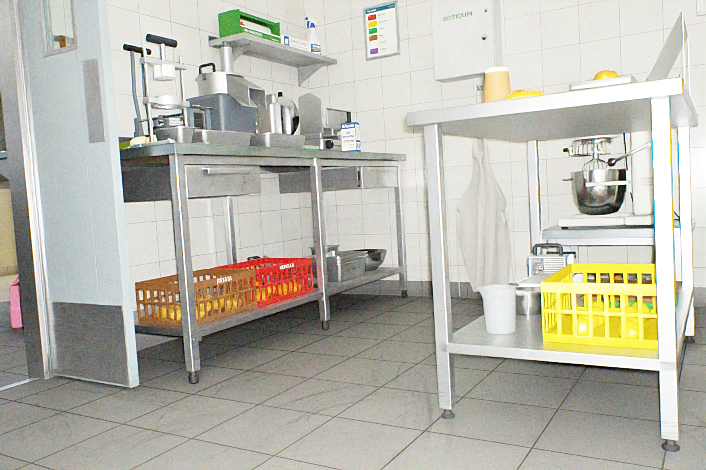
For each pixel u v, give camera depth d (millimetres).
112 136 2218
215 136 2503
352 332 3001
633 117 1902
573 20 3288
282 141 2799
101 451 1726
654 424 1679
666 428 1509
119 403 2137
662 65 2092
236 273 2608
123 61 2863
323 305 3070
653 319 1893
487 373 2221
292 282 2927
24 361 2822
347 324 3190
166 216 3067
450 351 1784
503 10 3471
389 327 3061
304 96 3403
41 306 2489
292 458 1603
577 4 3271
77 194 2331
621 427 1672
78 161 2311
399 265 3852
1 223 6741
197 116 2697
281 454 1632
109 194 2235
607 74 1558
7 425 1984
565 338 1703
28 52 2413
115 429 1890
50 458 1699
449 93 3676
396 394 2054
